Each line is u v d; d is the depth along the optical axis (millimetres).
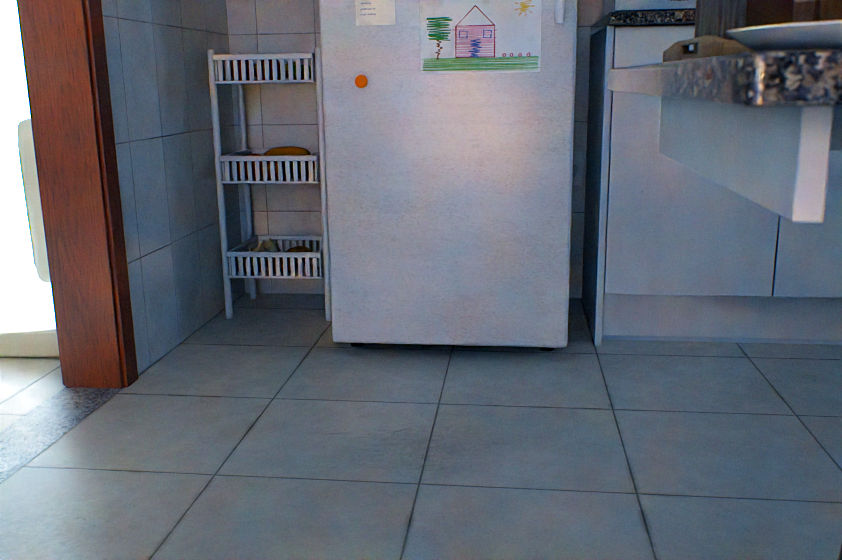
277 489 1546
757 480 1551
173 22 2352
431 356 2280
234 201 2881
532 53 2034
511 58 2043
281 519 1439
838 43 531
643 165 2215
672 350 2298
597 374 2121
